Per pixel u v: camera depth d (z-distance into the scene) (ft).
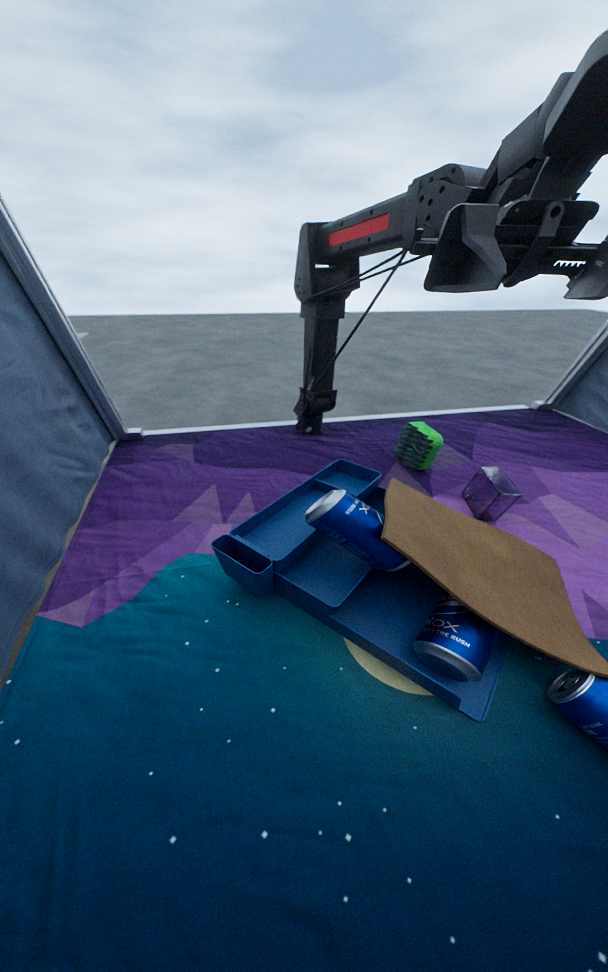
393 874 0.710
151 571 1.385
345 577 1.215
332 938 0.642
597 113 0.585
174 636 1.149
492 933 0.649
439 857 0.731
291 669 1.062
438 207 0.946
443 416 2.804
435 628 1.020
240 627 1.180
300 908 0.672
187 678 1.035
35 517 1.347
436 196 0.939
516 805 0.803
